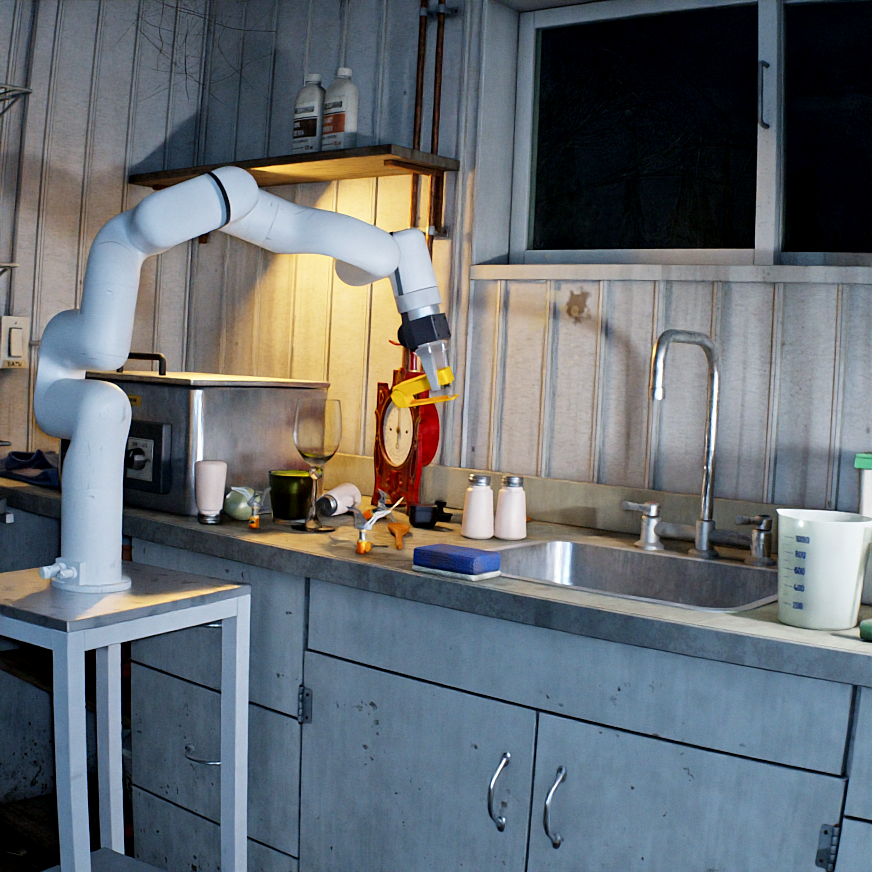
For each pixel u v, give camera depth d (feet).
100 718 6.656
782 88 7.121
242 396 7.281
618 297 7.391
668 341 5.959
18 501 7.791
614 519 7.333
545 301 7.733
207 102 9.832
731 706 4.675
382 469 7.977
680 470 7.127
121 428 5.788
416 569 5.644
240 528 6.710
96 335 5.728
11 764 8.706
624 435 7.371
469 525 6.783
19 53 8.451
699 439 7.046
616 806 5.006
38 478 8.252
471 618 5.505
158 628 5.601
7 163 8.483
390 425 7.924
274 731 6.344
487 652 5.448
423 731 5.686
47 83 8.682
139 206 5.648
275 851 6.368
